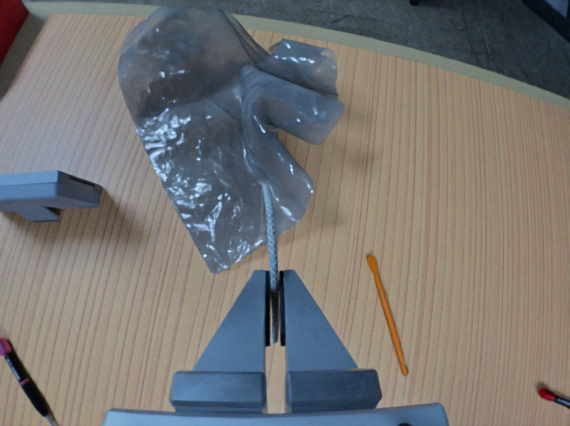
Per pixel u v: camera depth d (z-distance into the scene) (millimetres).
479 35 1533
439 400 358
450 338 378
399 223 409
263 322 123
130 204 387
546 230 427
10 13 415
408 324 379
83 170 393
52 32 445
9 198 284
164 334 354
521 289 401
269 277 144
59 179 292
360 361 364
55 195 290
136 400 332
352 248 396
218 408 94
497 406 360
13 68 426
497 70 1479
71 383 329
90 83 425
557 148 467
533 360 378
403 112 452
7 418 309
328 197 410
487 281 400
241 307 128
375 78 463
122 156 402
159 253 376
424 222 413
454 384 364
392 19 1494
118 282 363
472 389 364
